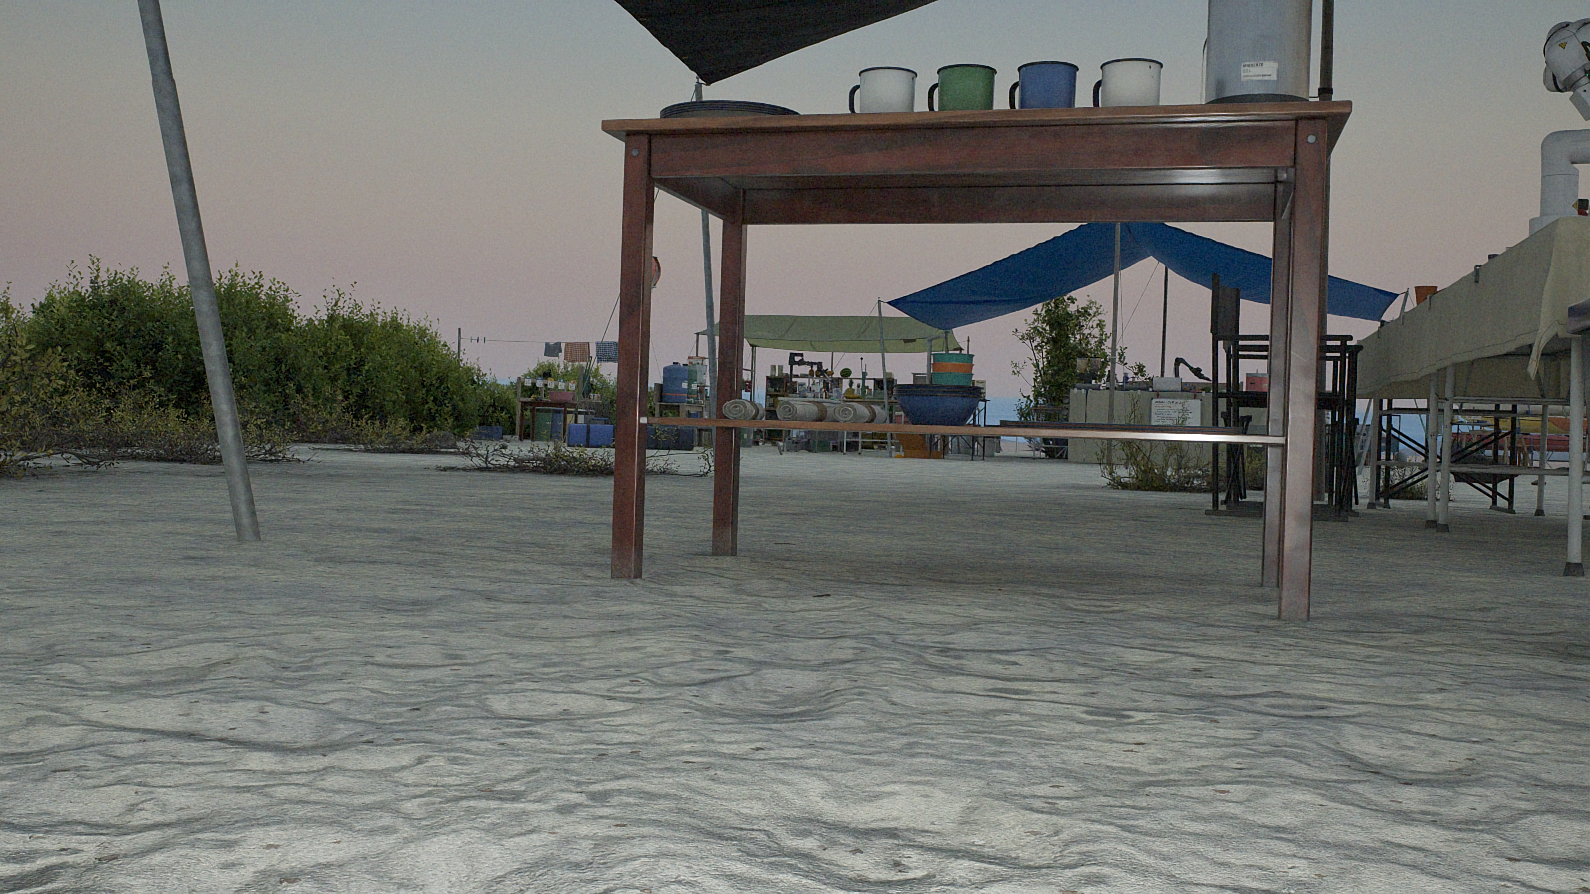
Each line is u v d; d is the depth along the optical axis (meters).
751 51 6.921
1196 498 6.989
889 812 0.939
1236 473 5.559
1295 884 0.812
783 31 6.470
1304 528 2.045
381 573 2.309
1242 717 1.313
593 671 1.445
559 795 0.954
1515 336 3.217
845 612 1.998
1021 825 0.918
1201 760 1.126
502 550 2.807
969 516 4.638
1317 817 0.962
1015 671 1.533
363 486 5.341
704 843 0.854
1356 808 0.990
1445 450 4.542
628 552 2.308
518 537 3.147
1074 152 2.139
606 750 1.092
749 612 1.963
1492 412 6.517
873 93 2.237
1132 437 2.147
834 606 2.065
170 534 2.925
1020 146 2.160
